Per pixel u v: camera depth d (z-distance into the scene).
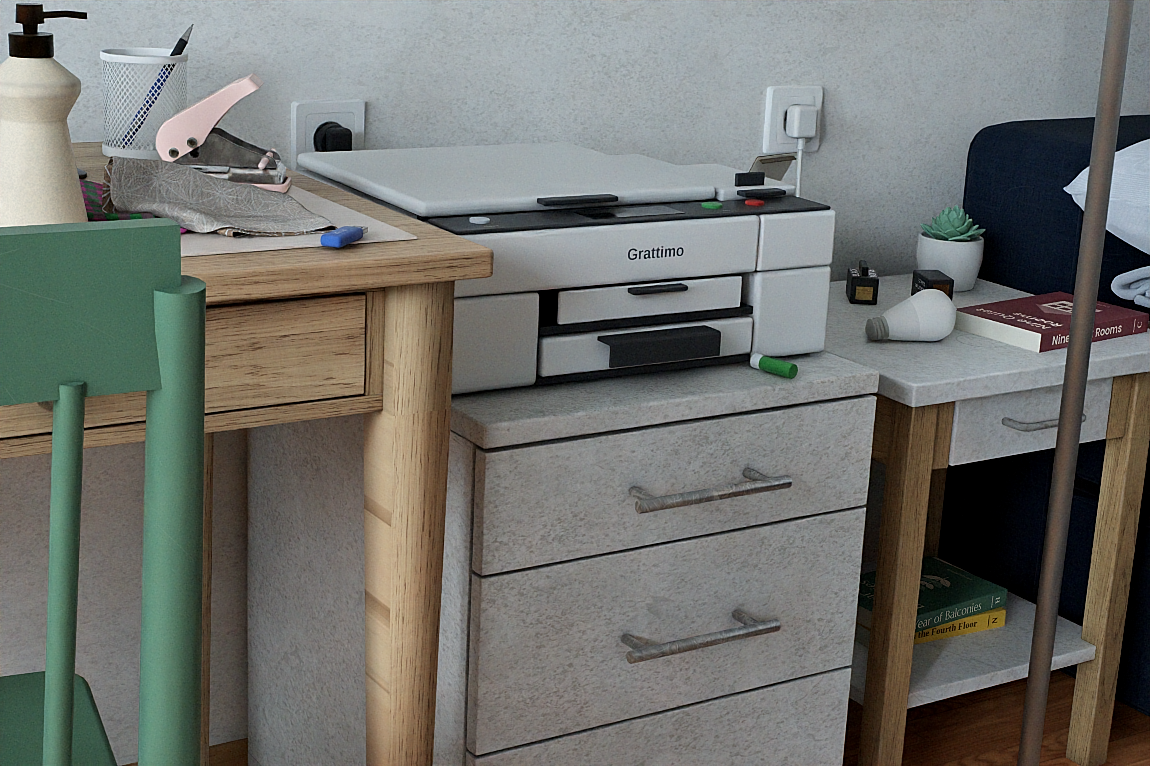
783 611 1.815
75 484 0.851
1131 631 2.319
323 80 1.996
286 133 1.989
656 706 1.758
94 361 0.834
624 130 2.219
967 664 2.173
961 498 2.551
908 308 2.064
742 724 1.824
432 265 1.414
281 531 1.981
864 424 1.809
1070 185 2.274
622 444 1.657
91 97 1.867
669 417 1.677
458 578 1.644
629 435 1.658
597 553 1.673
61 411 0.833
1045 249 2.371
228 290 1.330
